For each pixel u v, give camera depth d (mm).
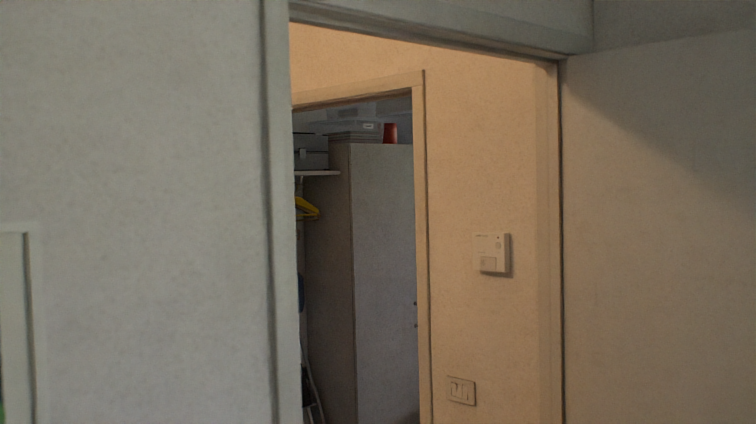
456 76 2218
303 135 3448
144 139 1002
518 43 1629
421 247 2348
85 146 944
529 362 2083
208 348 1080
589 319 1774
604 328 1748
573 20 1804
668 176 1618
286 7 1157
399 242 3836
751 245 1505
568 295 1862
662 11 1743
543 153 1892
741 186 1512
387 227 3769
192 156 1055
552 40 1713
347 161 3591
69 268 932
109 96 965
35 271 888
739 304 1528
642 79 1646
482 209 2175
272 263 1150
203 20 1063
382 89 2440
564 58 1819
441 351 2329
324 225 3751
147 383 1012
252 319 1136
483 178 2166
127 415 992
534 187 1927
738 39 1499
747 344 1521
